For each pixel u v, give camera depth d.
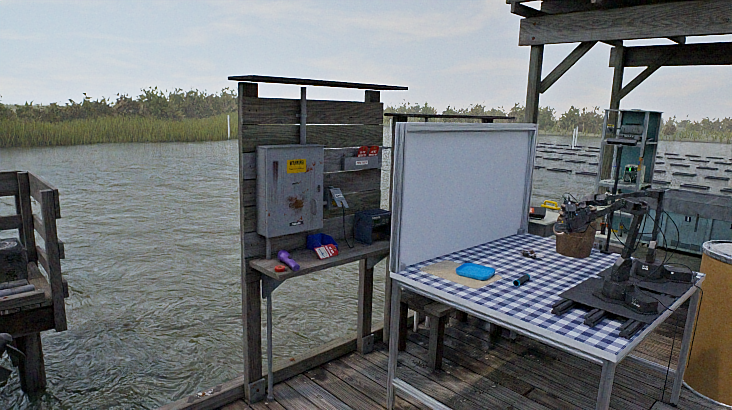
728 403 2.738
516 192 3.265
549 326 1.906
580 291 2.168
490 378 3.031
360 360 3.207
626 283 2.050
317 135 2.697
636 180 4.949
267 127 2.467
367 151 2.984
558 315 2.006
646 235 4.846
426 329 3.693
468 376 3.048
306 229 2.614
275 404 2.697
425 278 2.415
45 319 3.987
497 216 3.148
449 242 2.826
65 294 4.023
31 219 4.833
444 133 2.620
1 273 4.509
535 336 1.933
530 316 1.996
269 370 2.681
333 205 2.800
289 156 2.456
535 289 2.306
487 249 2.957
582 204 2.514
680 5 3.283
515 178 3.224
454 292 2.240
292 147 2.462
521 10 4.011
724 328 2.720
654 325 1.988
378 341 3.479
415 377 3.021
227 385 2.708
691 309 2.640
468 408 2.715
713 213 4.380
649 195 2.309
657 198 2.287
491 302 2.134
